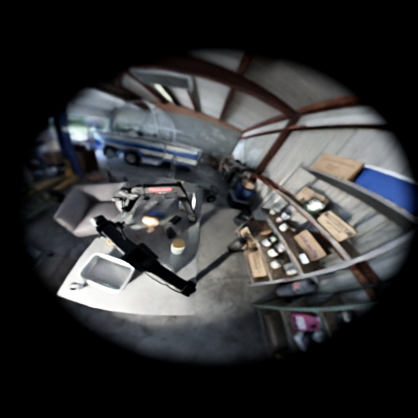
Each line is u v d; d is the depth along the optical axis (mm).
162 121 4678
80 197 736
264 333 544
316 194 952
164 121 4689
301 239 990
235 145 6295
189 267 530
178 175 3614
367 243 561
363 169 463
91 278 270
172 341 406
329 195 1085
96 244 412
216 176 5110
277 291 1111
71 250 684
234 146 6342
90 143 2746
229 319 715
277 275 945
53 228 704
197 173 4537
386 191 301
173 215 847
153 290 359
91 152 1654
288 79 769
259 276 1159
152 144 2775
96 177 1805
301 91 932
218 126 5249
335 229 578
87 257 336
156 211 814
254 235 1453
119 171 2516
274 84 1030
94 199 913
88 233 734
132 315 504
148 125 4686
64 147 1034
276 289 1158
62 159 1214
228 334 561
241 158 4824
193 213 754
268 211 1466
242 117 3501
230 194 2933
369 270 444
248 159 3991
